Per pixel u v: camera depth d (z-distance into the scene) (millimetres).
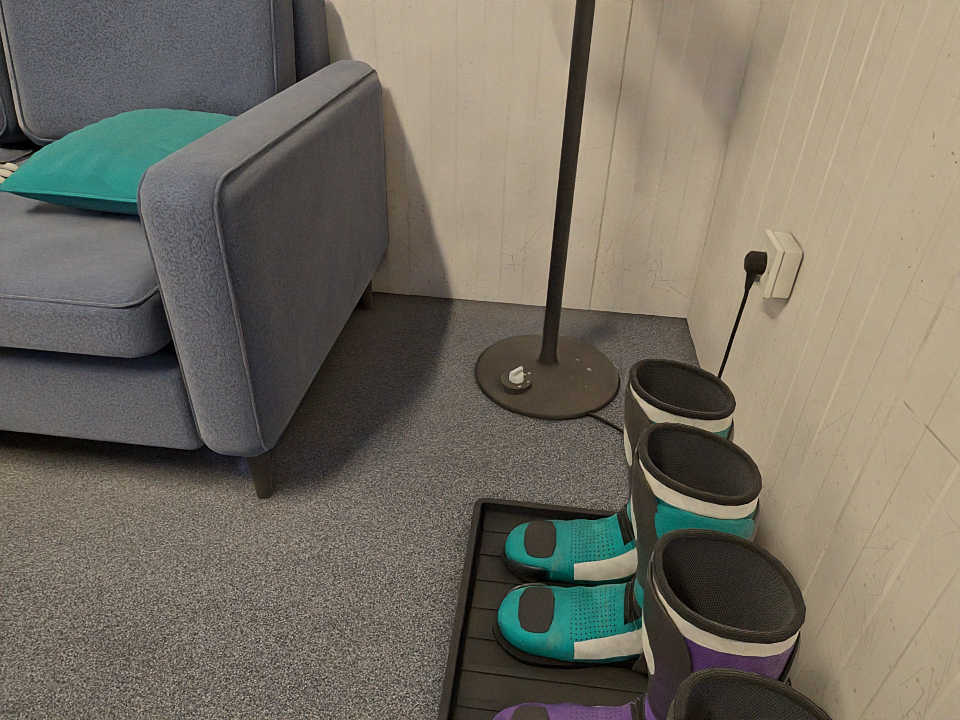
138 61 1261
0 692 860
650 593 594
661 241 1641
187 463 1228
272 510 1138
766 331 1126
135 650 915
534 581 1009
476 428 1339
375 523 1121
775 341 1083
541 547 999
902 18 767
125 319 888
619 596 887
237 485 1185
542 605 912
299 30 1306
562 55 1434
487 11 1404
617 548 966
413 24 1436
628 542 959
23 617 952
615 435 1335
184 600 984
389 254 1748
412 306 1754
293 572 1032
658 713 677
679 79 1434
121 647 918
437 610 983
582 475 1234
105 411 1022
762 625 659
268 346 965
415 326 1668
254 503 1150
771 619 645
